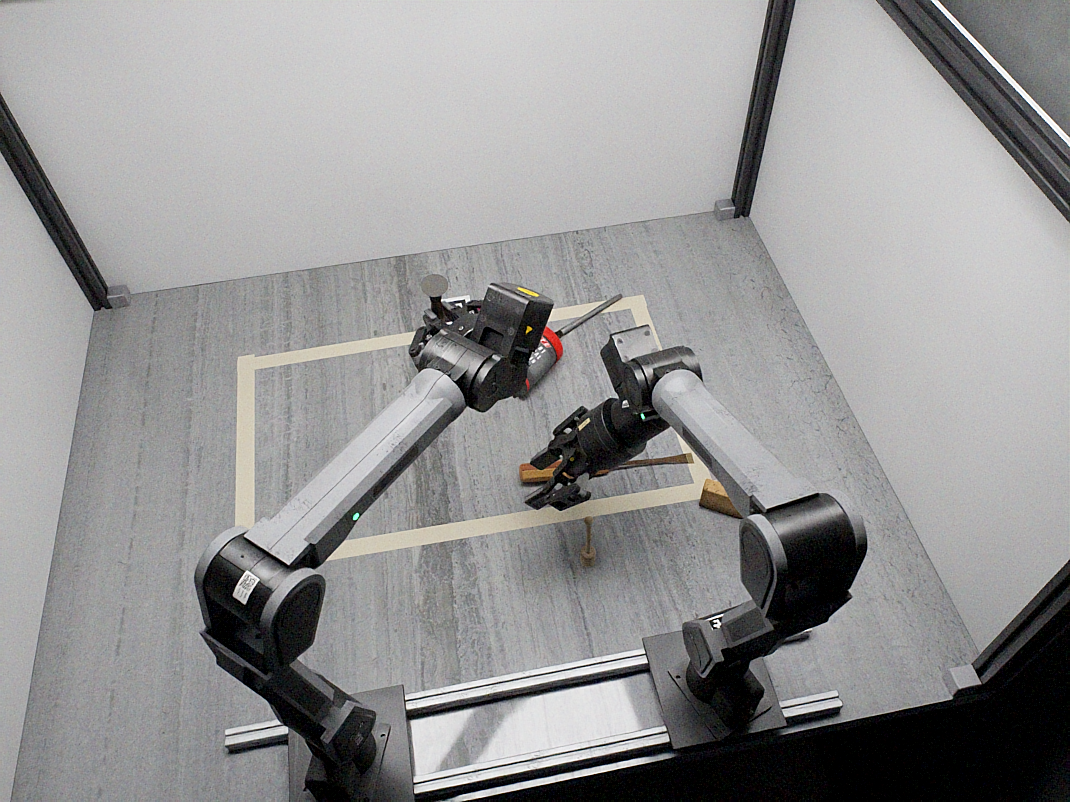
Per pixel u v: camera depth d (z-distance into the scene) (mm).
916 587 1158
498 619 1141
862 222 1216
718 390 1371
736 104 1463
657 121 1459
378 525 1232
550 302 891
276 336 1460
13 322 1208
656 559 1190
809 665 1095
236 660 705
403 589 1170
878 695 1070
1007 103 857
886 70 1096
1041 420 915
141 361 1431
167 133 1310
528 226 1580
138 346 1452
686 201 1605
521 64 1333
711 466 803
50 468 1248
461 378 814
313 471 1290
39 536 1184
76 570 1197
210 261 1506
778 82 1409
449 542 1213
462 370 816
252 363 1423
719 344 1430
